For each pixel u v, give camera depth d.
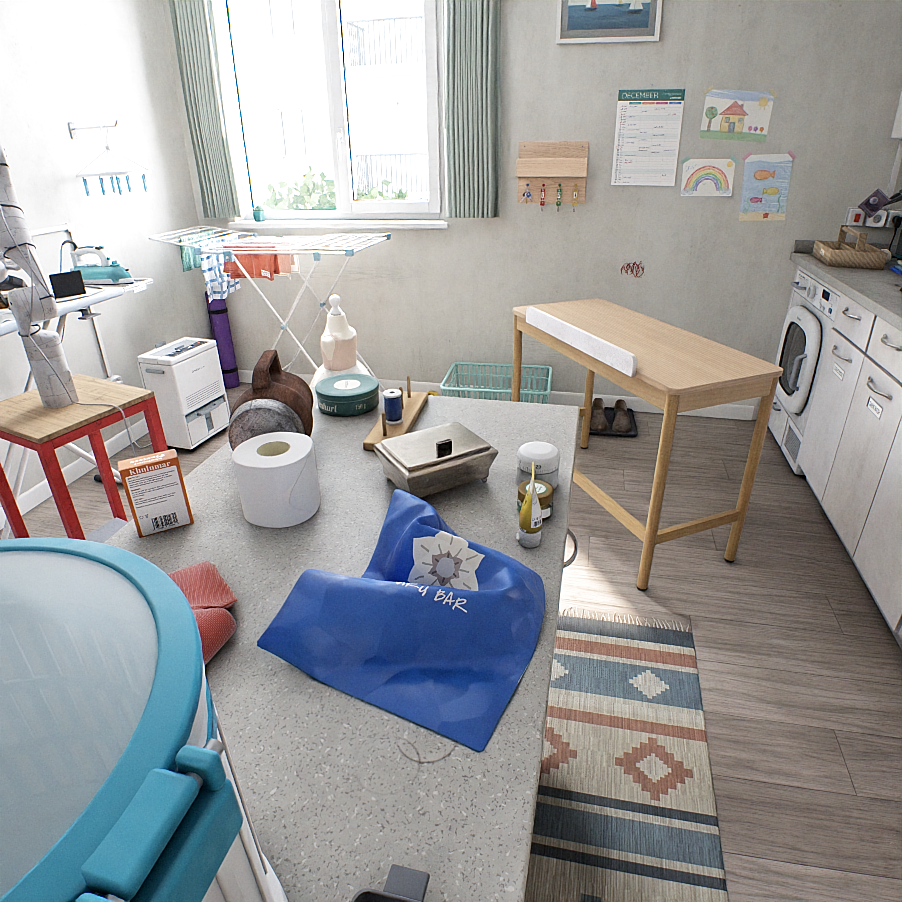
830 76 2.530
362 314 3.550
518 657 0.601
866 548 1.918
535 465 0.866
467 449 0.879
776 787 1.390
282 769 0.496
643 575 2.013
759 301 3.018
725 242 2.934
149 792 0.194
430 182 3.202
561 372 3.430
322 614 0.589
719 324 3.114
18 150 2.340
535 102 2.854
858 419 2.064
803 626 1.869
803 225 2.818
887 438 1.846
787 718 1.564
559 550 0.765
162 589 0.287
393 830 0.449
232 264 3.076
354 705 0.555
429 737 0.523
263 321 3.721
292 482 0.798
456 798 0.472
